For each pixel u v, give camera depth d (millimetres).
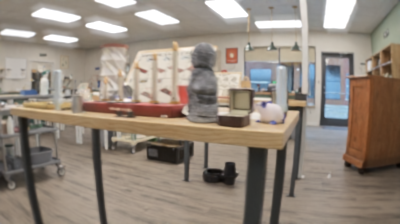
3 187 1869
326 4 4384
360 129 2665
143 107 733
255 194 553
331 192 2166
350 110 2896
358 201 1878
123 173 2746
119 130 668
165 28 7317
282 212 1853
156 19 6255
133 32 7755
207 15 5938
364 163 2533
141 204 1989
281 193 1017
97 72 10323
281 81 702
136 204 1982
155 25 6933
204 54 609
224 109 1068
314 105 6961
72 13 5251
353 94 2837
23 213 1507
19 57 7524
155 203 2026
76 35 7668
